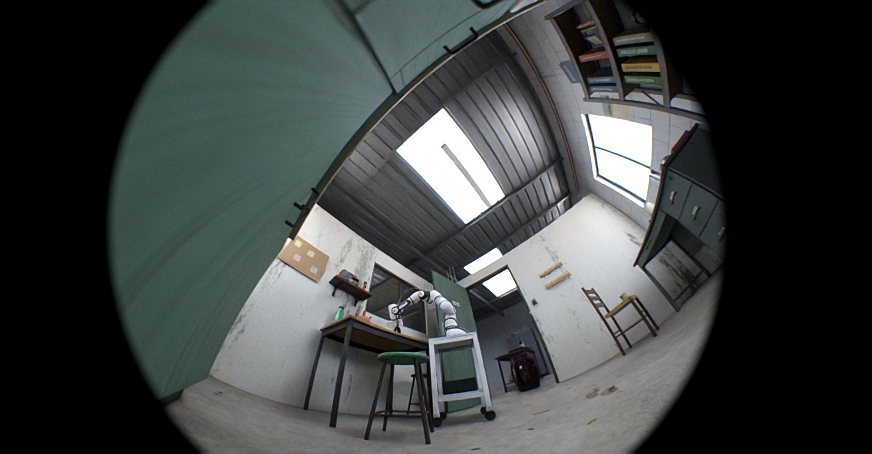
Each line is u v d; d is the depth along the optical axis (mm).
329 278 1741
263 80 63
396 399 1313
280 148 156
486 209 3196
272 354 847
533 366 1722
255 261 346
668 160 330
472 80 1838
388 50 158
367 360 1441
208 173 70
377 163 2596
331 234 2145
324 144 296
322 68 104
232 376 516
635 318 855
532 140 2353
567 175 2624
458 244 3770
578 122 1469
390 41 139
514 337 4881
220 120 54
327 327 1204
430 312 2794
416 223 3360
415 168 2692
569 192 2891
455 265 4193
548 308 1822
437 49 282
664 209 471
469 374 1646
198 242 90
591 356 1045
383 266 2614
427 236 3613
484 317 6533
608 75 525
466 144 2440
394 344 1436
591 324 1261
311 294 1456
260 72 55
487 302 5294
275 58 56
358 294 1829
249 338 780
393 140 2381
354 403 1025
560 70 1090
